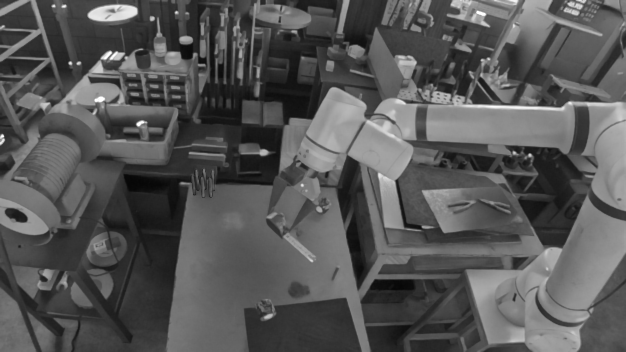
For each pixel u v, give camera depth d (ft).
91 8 9.645
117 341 5.270
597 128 2.152
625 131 1.916
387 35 7.171
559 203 7.157
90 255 5.192
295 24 5.860
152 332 5.514
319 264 4.010
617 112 2.095
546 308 2.800
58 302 4.591
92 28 10.110
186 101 5.833
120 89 6.365
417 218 4.355
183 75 5.466
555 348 2.910
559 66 8.345
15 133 8.312
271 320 3.415
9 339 4.863
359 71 6.844
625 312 7.316
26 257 3.399
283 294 3.658
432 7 8.469
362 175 4.938
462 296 7.079
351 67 6.918
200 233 4.030
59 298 4.637
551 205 7.505
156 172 5.051
